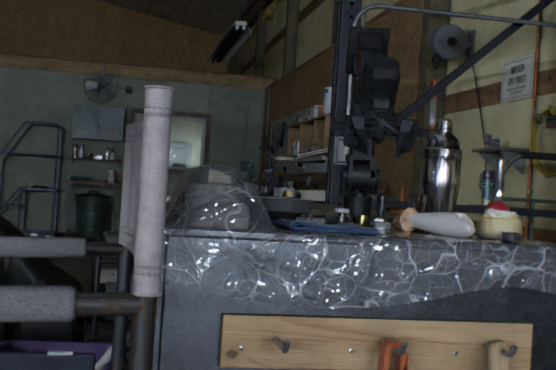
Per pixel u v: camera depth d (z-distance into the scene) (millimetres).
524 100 4037
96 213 10191
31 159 10496
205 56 15772
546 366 1213
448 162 1568
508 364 1123
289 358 1116
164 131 669
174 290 1102
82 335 3345
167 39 15625
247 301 1122
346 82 2850
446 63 5068
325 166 5680
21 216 10472
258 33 12257
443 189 1568
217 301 1114
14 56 10448
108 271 3560
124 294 668
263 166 10865
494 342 1128
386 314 1163
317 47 8739
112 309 661
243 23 8127
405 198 5249
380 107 1301
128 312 665
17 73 10459
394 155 5523
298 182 7993
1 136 10421
